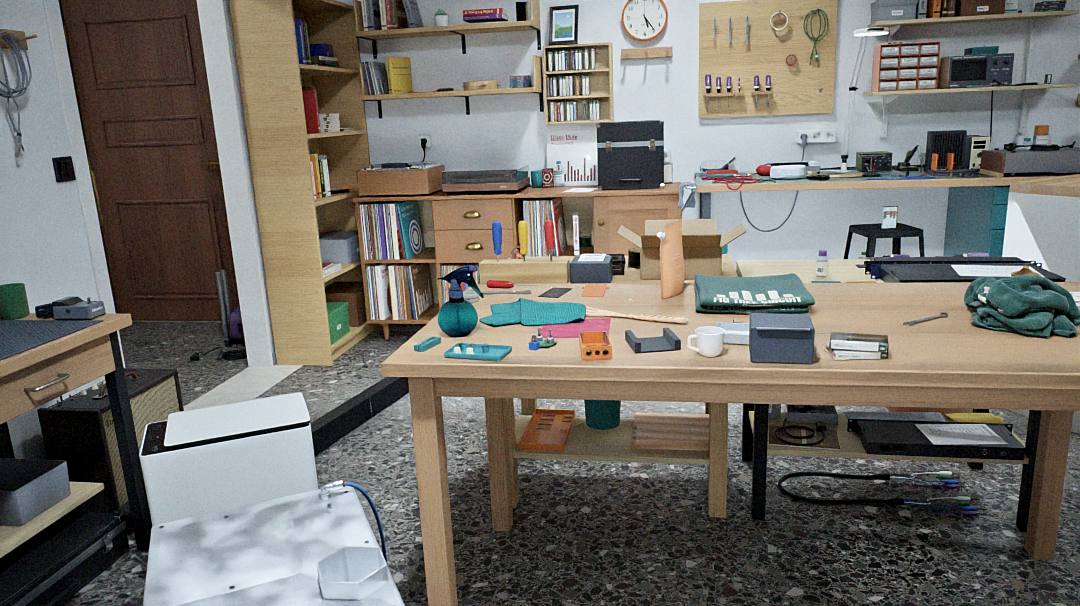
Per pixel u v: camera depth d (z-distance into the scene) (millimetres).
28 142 2633
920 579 2126
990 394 1511
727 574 2185
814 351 1607
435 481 1746
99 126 4966
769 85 4164
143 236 5103
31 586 2067
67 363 2103
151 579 811
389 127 4648
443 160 4643
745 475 2756
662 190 4042
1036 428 2247
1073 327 1634
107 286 2981
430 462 1736
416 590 2173
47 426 2568
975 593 2057
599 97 4394
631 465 2869
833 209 4338
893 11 3866
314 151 4639
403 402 3593
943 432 2371
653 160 4090
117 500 2608
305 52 4020
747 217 4413
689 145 4383
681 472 2799
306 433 2188
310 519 918
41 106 2686
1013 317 1674
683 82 4304
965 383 1455
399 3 4309
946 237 4204
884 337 1680
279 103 3853
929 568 2173
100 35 4805
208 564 833
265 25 3766
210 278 5097
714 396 1606
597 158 4126
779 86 4198
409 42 4503
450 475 2852
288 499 969
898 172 3939
